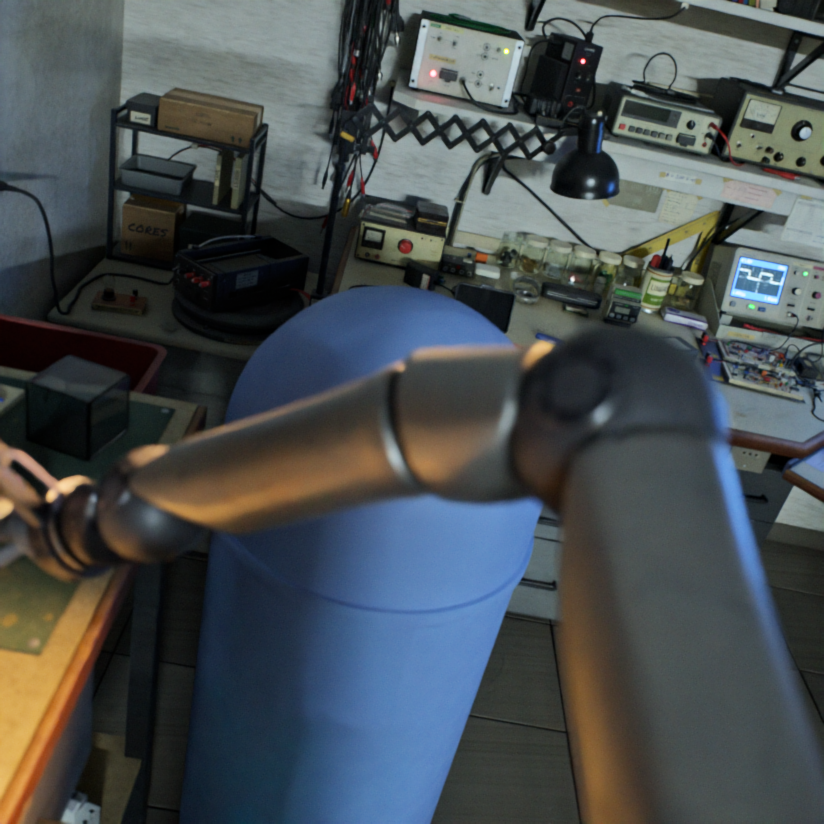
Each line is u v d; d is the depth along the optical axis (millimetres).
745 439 1669
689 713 264
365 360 1003
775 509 2076
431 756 1272
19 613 737
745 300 2103
